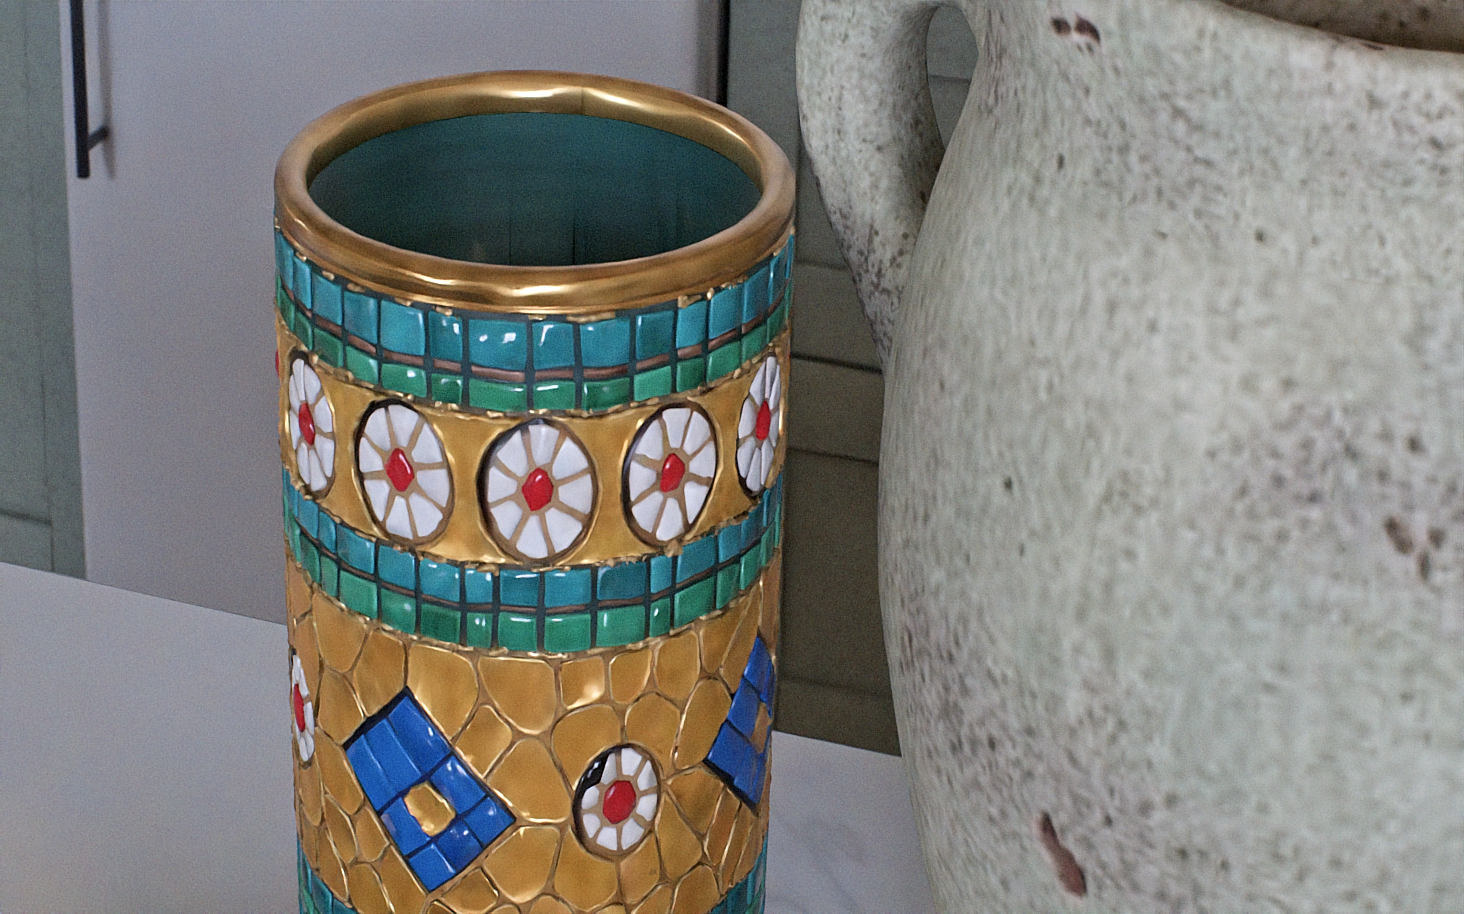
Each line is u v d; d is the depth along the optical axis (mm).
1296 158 338
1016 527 370
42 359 2403
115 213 2256
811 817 566
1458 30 447
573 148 482
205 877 537
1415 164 333
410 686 426
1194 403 349
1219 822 358
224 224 2228
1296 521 345
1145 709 359
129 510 2341
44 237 2364
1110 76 352
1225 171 344
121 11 2198
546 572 416
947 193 397
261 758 576
